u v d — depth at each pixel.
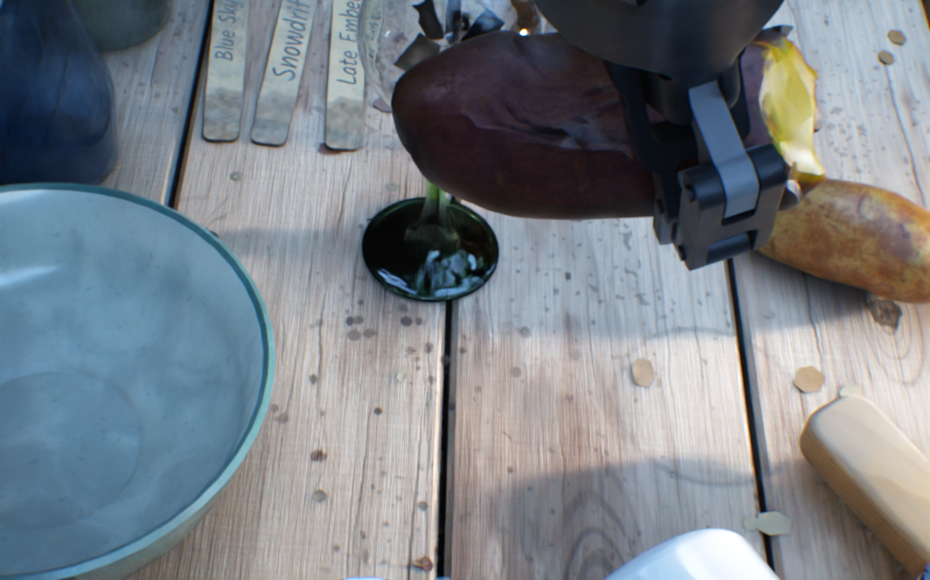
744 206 0.394
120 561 0.523
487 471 0.634
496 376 0.667
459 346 0.677
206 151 0.746
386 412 0.650
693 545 0.507
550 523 0.619
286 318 0.680
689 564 0.501
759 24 0.372
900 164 0.779
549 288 0.704
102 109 0.696
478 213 0.732
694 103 0.392
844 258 0.683
